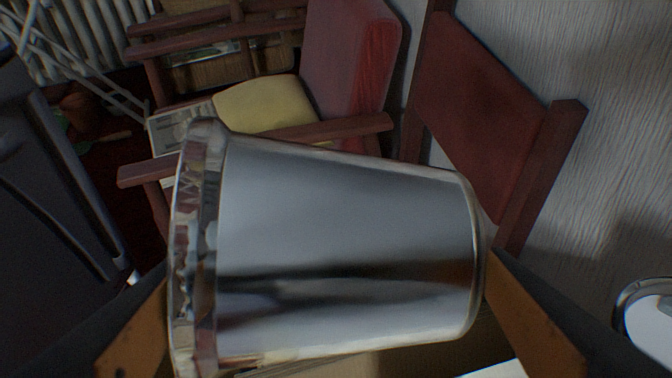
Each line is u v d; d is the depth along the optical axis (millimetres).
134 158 1974
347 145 1137
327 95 1217
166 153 1262
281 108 1206
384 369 761
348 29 1057
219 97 1316
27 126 997
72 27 2108
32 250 1058
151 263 1590
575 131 575
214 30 1378
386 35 974
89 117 2077
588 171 611
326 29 1198
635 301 361
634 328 346
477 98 701
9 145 962
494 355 809
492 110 669
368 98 1060
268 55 1644
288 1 1496
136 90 2329
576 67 584
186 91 1656
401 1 1090
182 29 1768
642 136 511
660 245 524
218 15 1463
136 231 1695
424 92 861
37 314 1089
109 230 1270
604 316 652
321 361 730
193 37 1362
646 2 464
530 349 126
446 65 773
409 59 1133
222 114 1257
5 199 980
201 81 1641
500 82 651
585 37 557
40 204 1057
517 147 626
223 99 1293
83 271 1213
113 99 1997
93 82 2327
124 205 1790
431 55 817
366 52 996
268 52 1640
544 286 132
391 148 1473
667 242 513
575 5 559
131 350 117
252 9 1477
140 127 2118
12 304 1023
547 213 727
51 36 2035
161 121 1362
